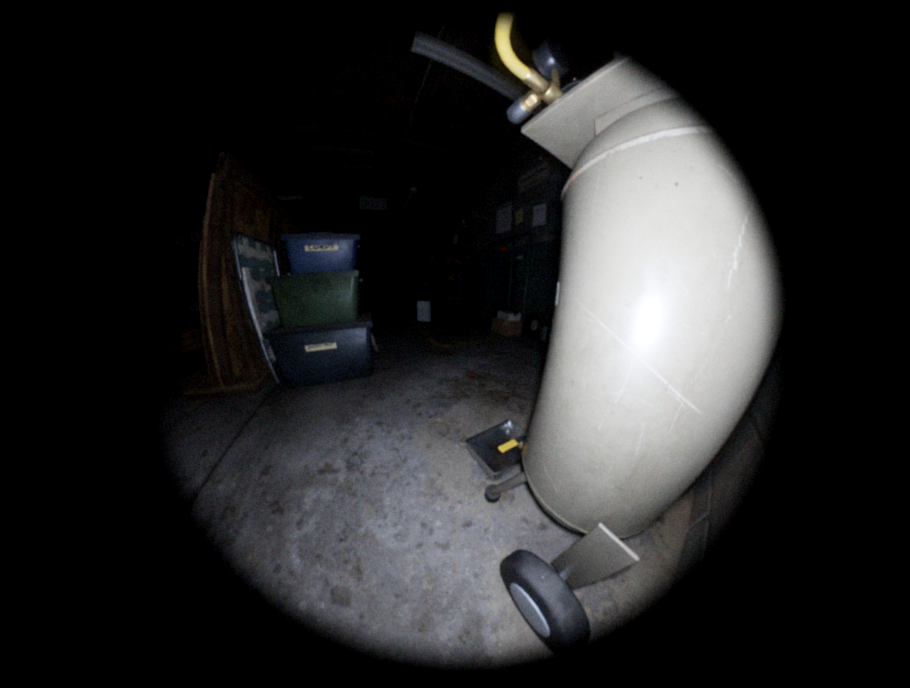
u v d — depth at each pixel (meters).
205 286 0.436
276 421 0.528
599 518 0.142
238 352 0.692
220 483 0.239
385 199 2.968
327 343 0.797
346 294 0.791
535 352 1.462
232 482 0.259
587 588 0.160
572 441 0.172
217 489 0.222
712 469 0.235
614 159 0.093
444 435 0.602
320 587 0.148
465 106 1.192
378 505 0.340
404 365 1.147
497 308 2.242
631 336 0.116
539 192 1.692
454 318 2.857
